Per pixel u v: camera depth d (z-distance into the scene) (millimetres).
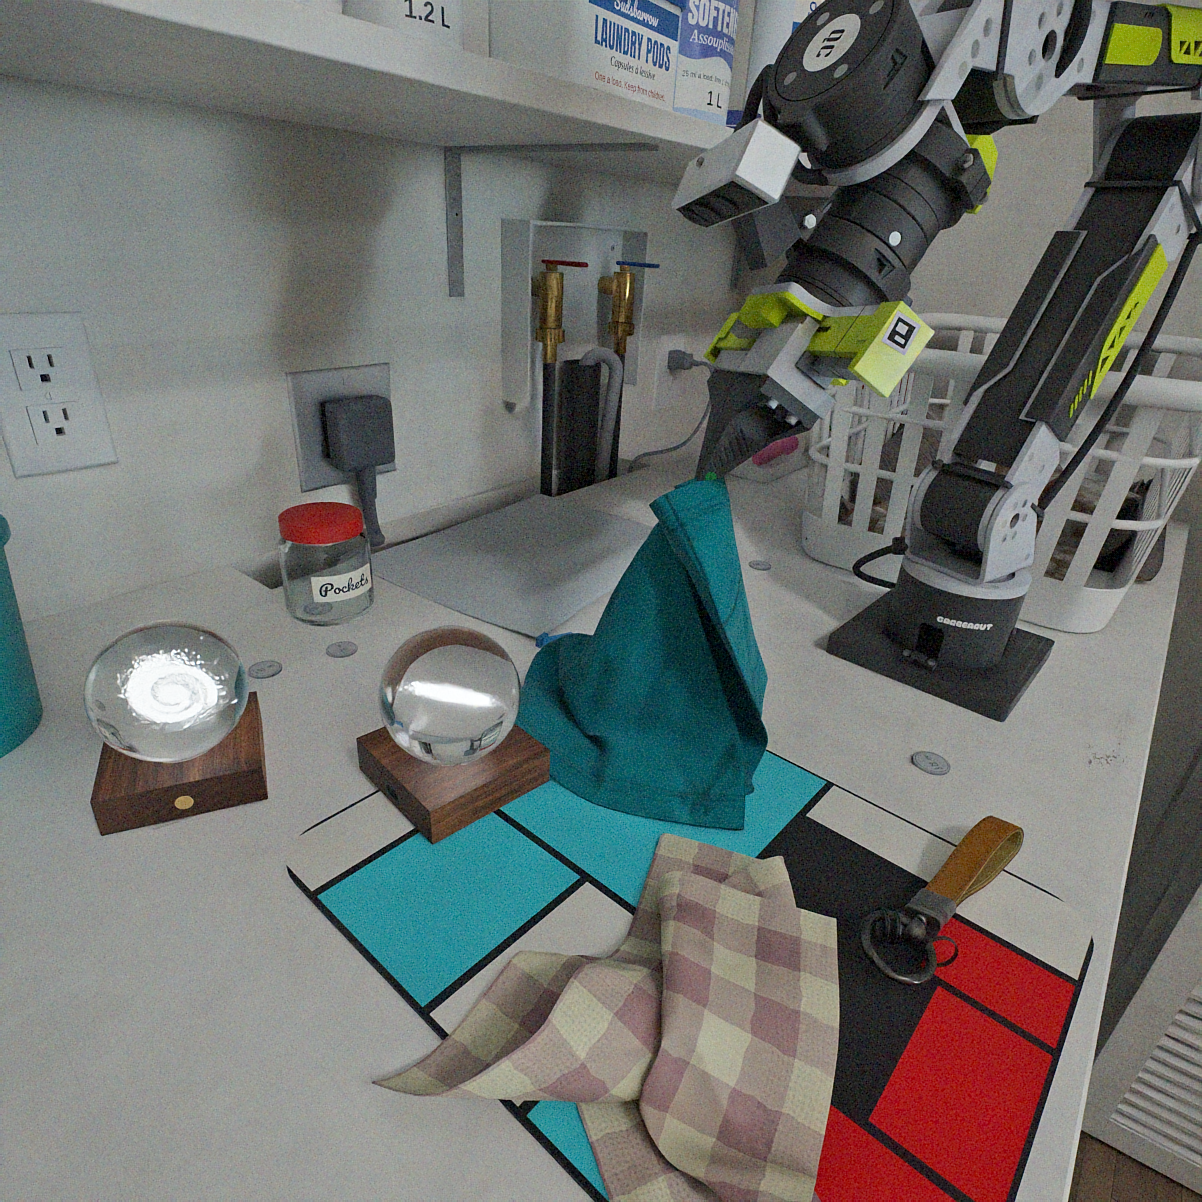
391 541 840
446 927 350
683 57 715
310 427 722
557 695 523
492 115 516
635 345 1035
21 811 405
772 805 440
